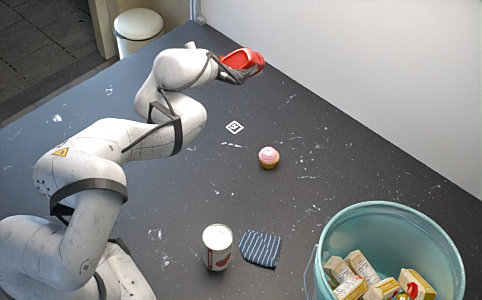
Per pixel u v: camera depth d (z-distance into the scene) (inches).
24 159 64.14
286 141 67.85
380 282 50.32
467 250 59.01
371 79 65.02
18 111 112.73
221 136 67.88
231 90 73.24
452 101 58.53
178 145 37.85
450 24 53.64
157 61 38.99
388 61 61.69
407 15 56.55
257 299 54.27
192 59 39.43
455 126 60.09
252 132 68.55
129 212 60.11
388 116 66.40
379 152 67.41
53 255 29.74
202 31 81.02
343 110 71.52
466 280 56.69
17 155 64.47
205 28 81.51
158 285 54.73
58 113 69.09
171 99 39.43
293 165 65.45
